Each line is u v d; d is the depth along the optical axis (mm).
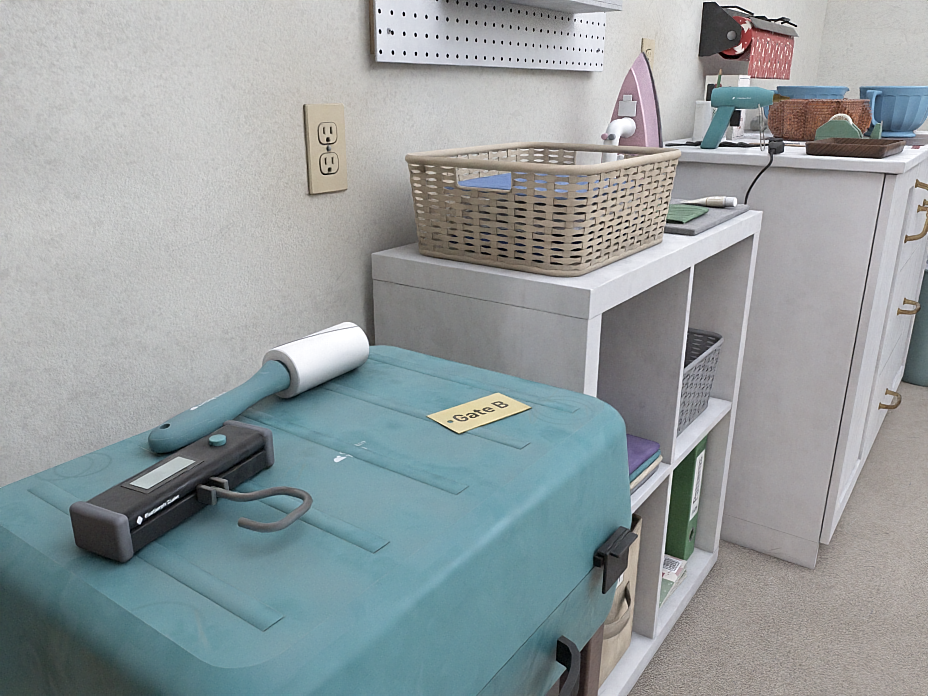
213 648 388
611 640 1300
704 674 1392
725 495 1773
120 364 819
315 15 947
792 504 1685
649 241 1119
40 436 762
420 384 735
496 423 650
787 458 1664
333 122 998
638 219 1061
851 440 1722
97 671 410
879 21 3025
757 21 1988
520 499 546
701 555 1683
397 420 655
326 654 395
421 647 453
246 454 545
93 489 541
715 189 1603
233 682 371
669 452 1300
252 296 950
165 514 480
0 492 537
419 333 1072
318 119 976
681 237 1209
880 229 1443
